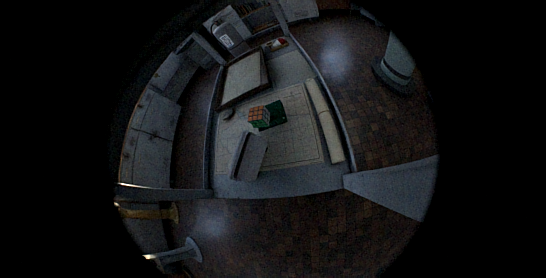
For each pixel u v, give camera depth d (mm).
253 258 606
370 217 420
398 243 243
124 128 156
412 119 385
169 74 1325
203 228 852
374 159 495
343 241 443
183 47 1024
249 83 571
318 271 422
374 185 109
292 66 501
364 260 326
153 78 1068
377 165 479
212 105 654
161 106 1185
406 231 244
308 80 396
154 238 843
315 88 376
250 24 1299
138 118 807
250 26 1336
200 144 1115
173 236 1104
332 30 832
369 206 444
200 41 508
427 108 291
